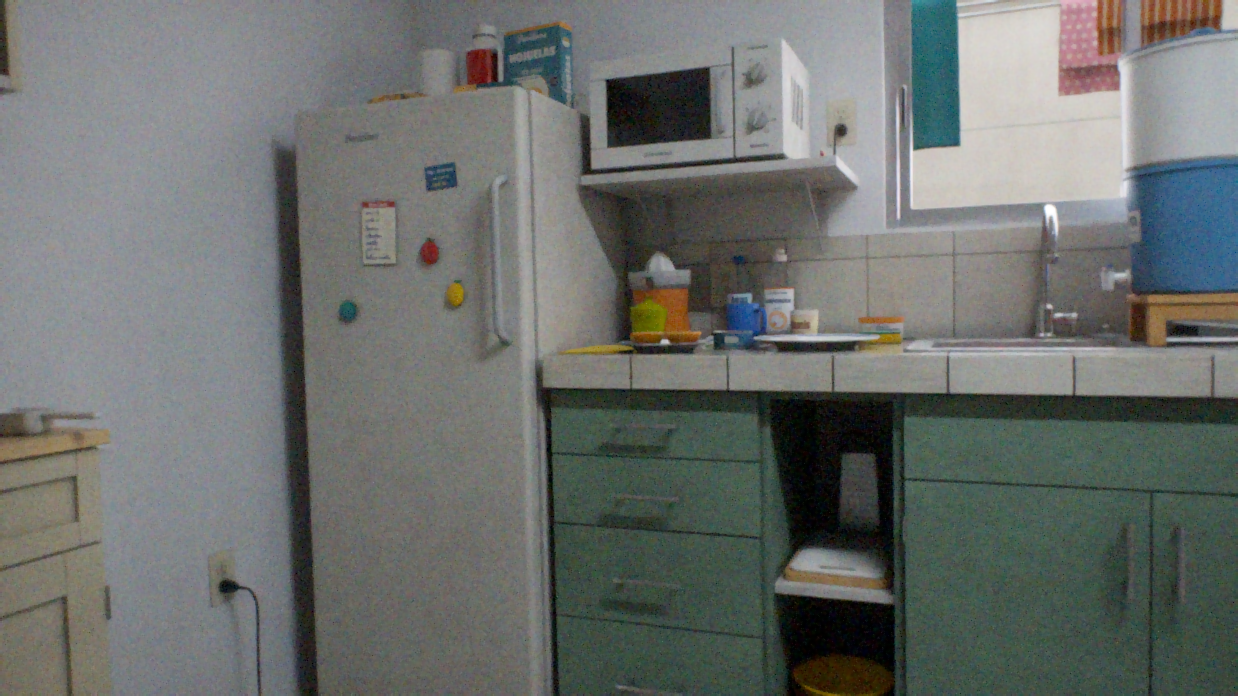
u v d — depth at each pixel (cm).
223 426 198.7
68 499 125.9
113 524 173.2
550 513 195.6
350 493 203.2
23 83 157.1
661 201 240.2
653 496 179.1
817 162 186.8
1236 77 154.5
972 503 161.1
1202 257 159.1
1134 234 169.8
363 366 200.0
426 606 197.4
